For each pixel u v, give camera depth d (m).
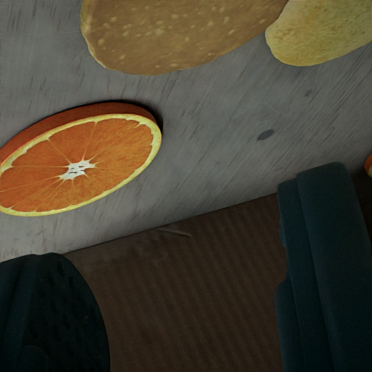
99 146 0.276
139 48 0.217
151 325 0.372
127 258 0.388
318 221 0.092
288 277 0.089
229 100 0.301
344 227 0.090
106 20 0.200
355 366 0.073
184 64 0.234
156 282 0.385
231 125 0.325
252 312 0.392
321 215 0.093
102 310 0.369
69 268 0.121
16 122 0.246
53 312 0.110
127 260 0.387
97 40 0.207
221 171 0.370
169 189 0.362
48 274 0.112
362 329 0.076
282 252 0.418
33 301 0.105
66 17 0.207
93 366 0.118
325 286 0.083
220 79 0.282
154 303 0.379
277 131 0.354
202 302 0.387
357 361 0.073
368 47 0.312
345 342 0.076
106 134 0.270
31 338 0.100
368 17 0.261
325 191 0.096
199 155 0.339
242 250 0.411
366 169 0.466
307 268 0.087
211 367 0.369
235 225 0.418
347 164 0.451
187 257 0.399
